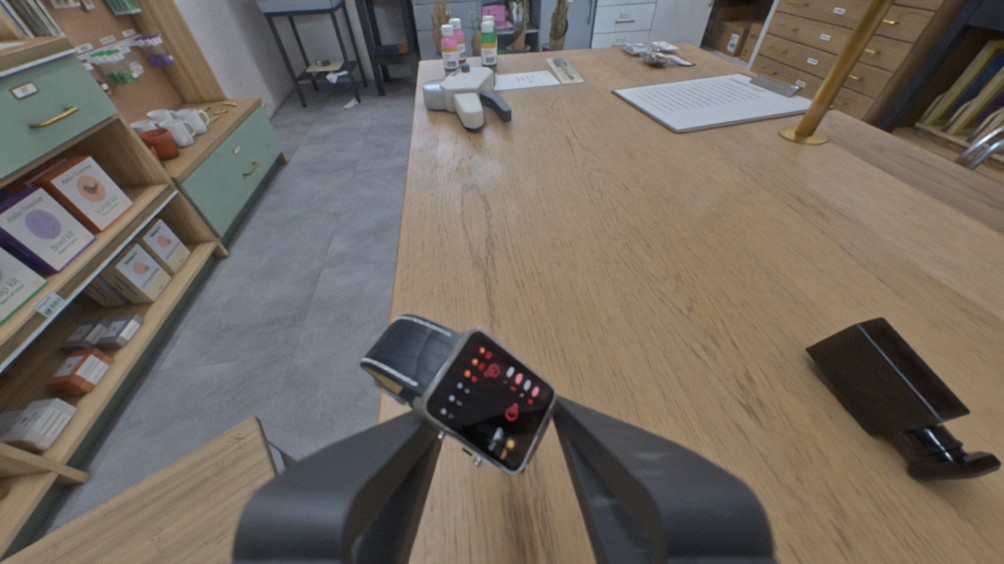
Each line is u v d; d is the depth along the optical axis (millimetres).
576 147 544
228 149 1719
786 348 281
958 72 1800
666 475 70
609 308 316
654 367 273
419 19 2725
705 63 833
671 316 307
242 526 61
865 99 1894
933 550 190
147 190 1345
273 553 61
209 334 1336
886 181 447
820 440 231
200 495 393
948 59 1746
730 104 635
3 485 891
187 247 1560
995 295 311
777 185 449
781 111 604
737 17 3152
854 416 241
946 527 196
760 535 61
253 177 1897
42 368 1136
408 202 451
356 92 3046
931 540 193
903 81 1797
